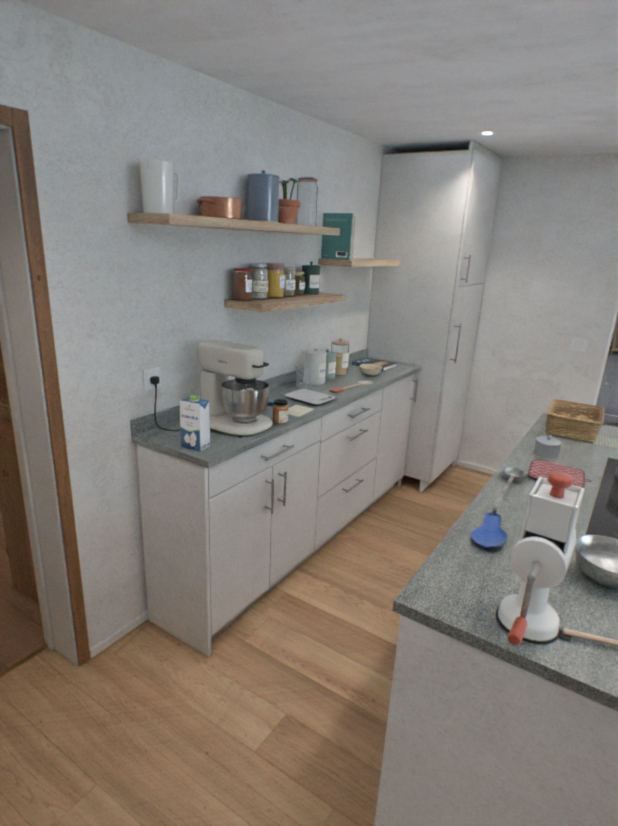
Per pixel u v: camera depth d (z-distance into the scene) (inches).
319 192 111.13
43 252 64.23
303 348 119.01
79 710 75.74
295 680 82.65
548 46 62.40
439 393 137.01
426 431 141.80
